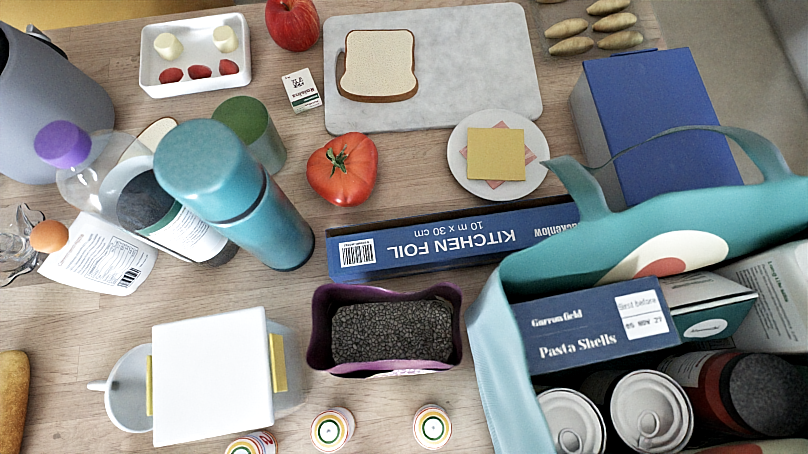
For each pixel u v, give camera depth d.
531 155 0.594
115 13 0.968
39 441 0.517
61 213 0.602
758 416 0.368
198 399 0.387
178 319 0.555
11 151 0.529
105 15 0.952
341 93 0.631
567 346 0.350
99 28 0.694
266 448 0.473
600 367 0.525
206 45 0.674
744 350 0.439
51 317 0.560
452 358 0.461
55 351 0.547
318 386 0.527
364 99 0.622
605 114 0.536
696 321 0.401
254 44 0.677
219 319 0.407
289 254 0.511
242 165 0.345
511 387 0.357
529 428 0.328
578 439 0.405
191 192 0.329
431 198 0.594
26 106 0.508
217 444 0.511
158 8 1.060
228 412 0.383
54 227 0.437
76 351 0.547
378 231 0.521
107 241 0.501
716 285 0.412
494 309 0.342
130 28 0.692
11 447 0.495
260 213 0.398
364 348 0.416
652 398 0.415
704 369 0.416
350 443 0.508
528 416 0.329
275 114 0.639
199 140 0.341
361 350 0.415
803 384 0.375
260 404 0.384
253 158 0.370
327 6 0.695
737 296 0.425
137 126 0.639
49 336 0.553
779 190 0.348
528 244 0.511
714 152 0.517
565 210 0.523
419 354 0.412
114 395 0.503
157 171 0.335
